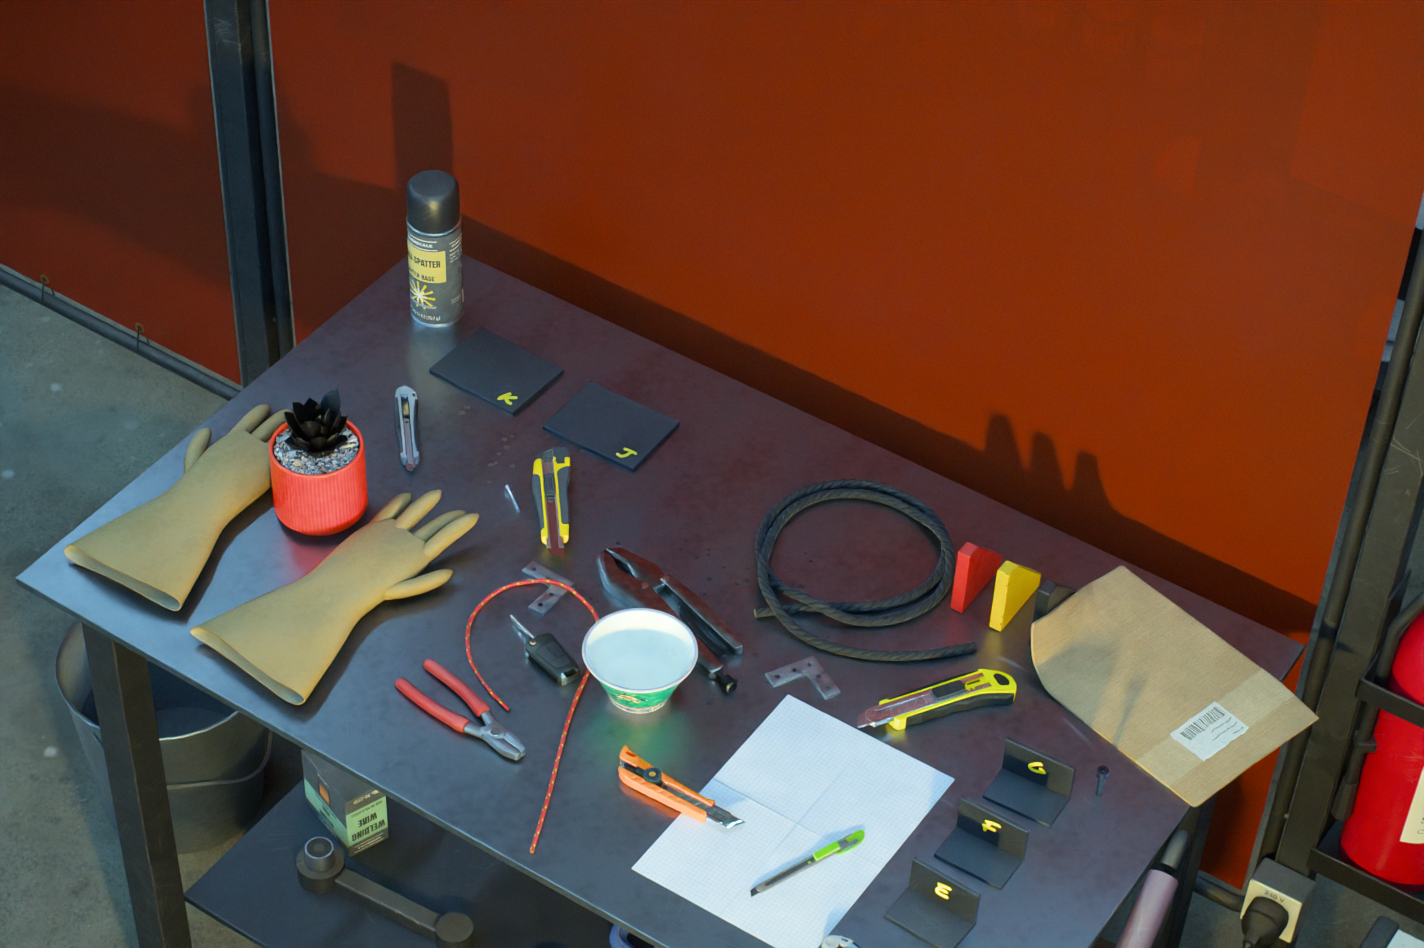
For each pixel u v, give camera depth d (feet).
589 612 10.385
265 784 13.434
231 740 12.642
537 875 9.493
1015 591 10.323
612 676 10.093
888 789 9.813
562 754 9.881
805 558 10.629
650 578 10.467
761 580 10.430
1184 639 10.373
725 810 9.676
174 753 12.498
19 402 15.336
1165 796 9.834
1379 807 10.743
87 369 15.552
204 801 12.842
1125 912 13.054
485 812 9.677
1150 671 10.249
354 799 11.773
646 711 10.022
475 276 11.768
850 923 9.384
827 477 10.956
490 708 10.025
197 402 15.385
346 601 10.249
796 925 9.368
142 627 10.247
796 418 11.197
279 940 11.665
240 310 13.460
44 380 15.474
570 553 10.604
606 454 10.977
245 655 10.030
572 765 9.846
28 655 13.980
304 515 10.516
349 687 10.073
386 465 10.917
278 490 10.513
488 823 9.642
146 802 11.264
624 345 11.481
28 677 13.873
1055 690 10.156
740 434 11.117
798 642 10.312
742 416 11.194
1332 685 10.702
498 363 11.344
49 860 13.044
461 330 11.514
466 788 9.752
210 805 12.884
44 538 14.581
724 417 11.186
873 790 9.807
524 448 11.015
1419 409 9.700
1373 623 10.398
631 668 10.132
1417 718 10.307
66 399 15.367
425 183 11.143
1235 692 10.187
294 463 10.426
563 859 9.540
